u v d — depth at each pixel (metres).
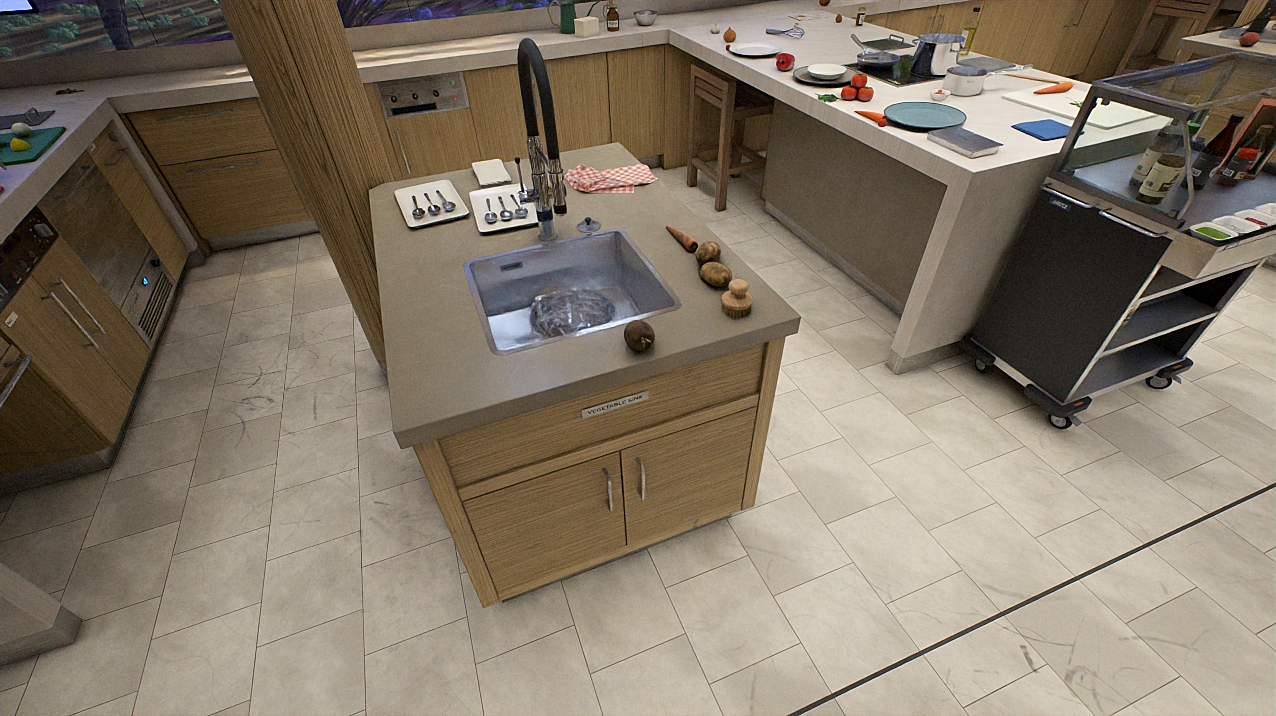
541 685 1.607
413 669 1.652
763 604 1.758
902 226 2.611
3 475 2.126
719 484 1.742
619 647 1.677
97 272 2.418
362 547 1.954
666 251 1.620
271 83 1.734
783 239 3.419
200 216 3.329
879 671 1.607
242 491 2.150
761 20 3.717
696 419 1.504
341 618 1.772
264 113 3.140
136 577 1.903
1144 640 1.650
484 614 1.764
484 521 1.436
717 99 3.364
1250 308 2.769
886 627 1.696
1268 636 1.651
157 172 3.129
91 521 2.075
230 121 3.108
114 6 2.978
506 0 3.577
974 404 2.357
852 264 3.000
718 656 1.649
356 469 2.210
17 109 2.741
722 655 1.651
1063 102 2.317
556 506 1.508
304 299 3.106
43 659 1.716
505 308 1.742
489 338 1.346
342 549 1.951
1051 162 2.006
